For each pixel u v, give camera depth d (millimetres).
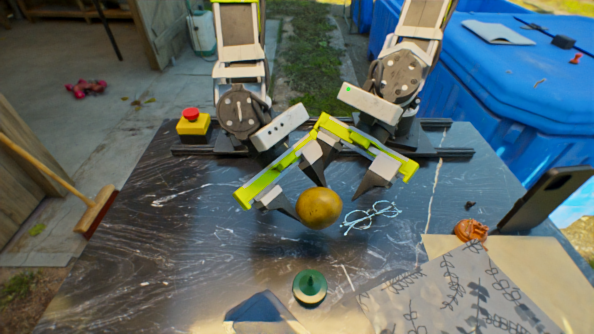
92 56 3126
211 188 605
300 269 473
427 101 1714
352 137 429
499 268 480
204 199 582
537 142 1074
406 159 409
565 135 1058
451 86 1442
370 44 3093
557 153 1102
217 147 668
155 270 466
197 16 2963
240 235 519
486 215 568
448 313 424
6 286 1206
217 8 398
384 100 359
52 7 3982
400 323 413
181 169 647
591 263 1385
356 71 3002
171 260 479
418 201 591
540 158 1122
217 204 573
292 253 495
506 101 1065
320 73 2914
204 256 486
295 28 4043
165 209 560
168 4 2928
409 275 468
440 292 448
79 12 3834
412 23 424
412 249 506
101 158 1872
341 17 4532
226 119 353
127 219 540
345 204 581
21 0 3749
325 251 499
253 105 348
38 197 1533
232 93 352
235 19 405
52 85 2606
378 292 446
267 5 4989
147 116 2260
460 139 760
